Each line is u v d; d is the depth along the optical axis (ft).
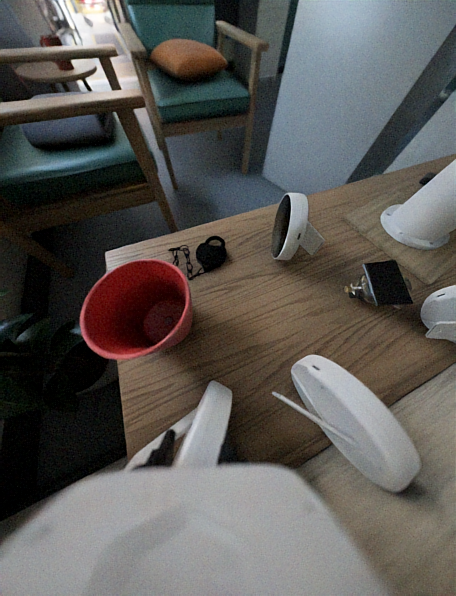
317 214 1.154
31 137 1.652
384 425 0.353
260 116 5.933
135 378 0.679
